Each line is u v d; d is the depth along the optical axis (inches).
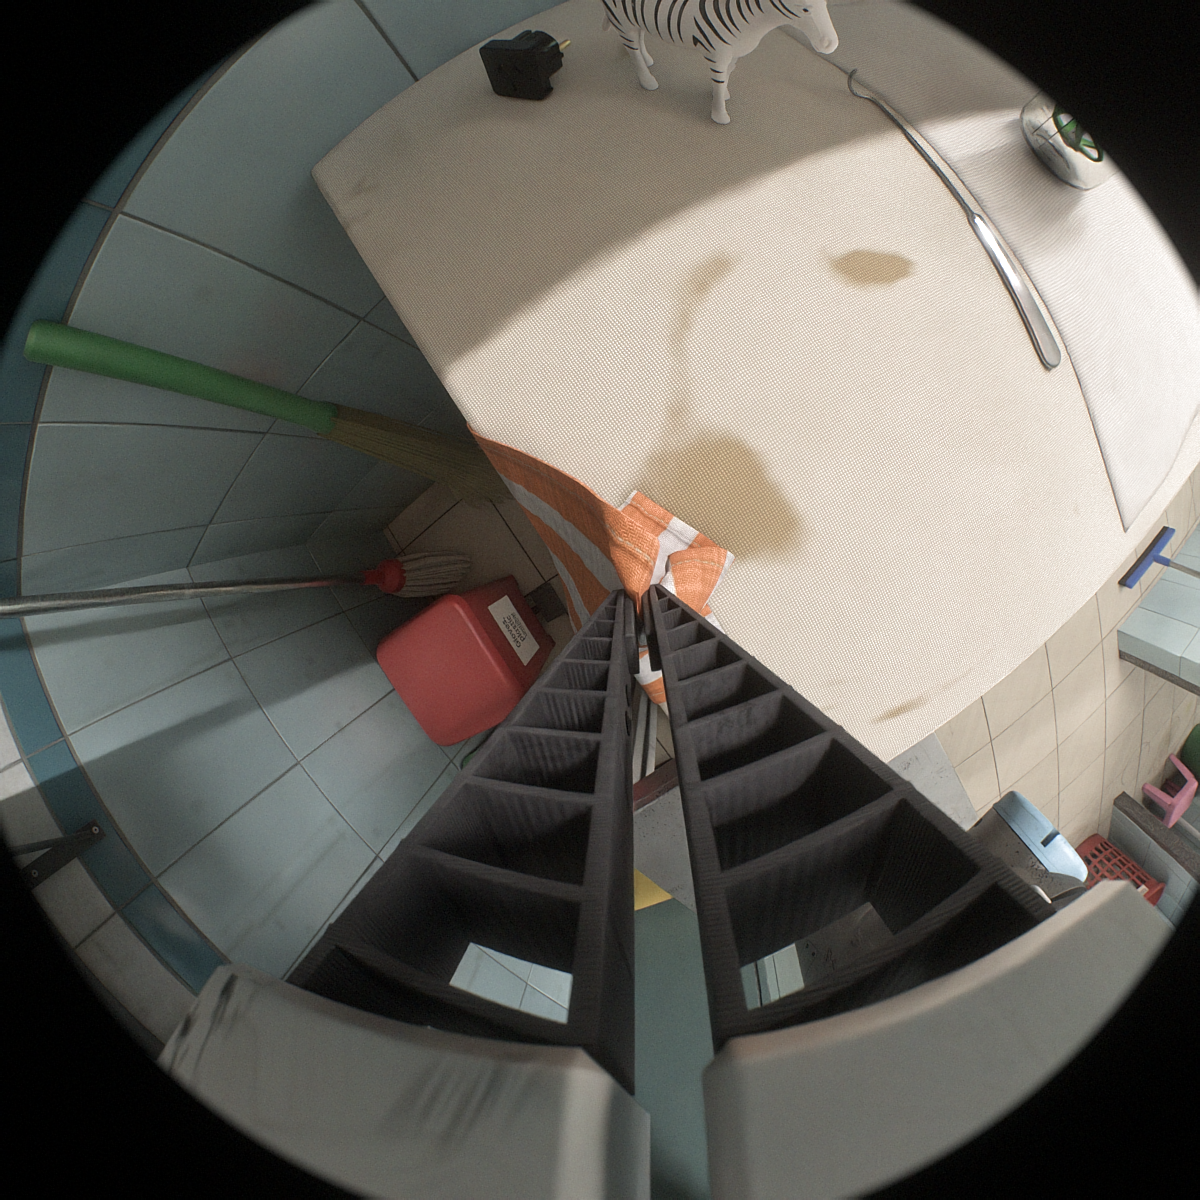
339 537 35.12
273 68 2.93
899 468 6.88
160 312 6.76
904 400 6.56
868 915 8.35
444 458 24.81
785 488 7.28
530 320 7.13
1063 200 4.11
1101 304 4.74
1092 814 38.73
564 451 7.63
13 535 5.76
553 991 24.55
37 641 8.18
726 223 6.22
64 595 8.30
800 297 6.41
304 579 23.24
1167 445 5.05
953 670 7.54
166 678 15.10
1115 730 35.43
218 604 20.53
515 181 6.39
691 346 6.92
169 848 10.79
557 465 7.70
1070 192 3.92
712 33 3.17
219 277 7.64
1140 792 36.32
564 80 5.50
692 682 2.02
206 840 12.84
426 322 7.33
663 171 6.05
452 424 31.08
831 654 7.83
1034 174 4.13
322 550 32.36
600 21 4.74
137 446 9.85
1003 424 6.26
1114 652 33.52
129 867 8.38
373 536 40.20
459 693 29.29
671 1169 9.42
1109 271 4.33
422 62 5.17
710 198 6.11
